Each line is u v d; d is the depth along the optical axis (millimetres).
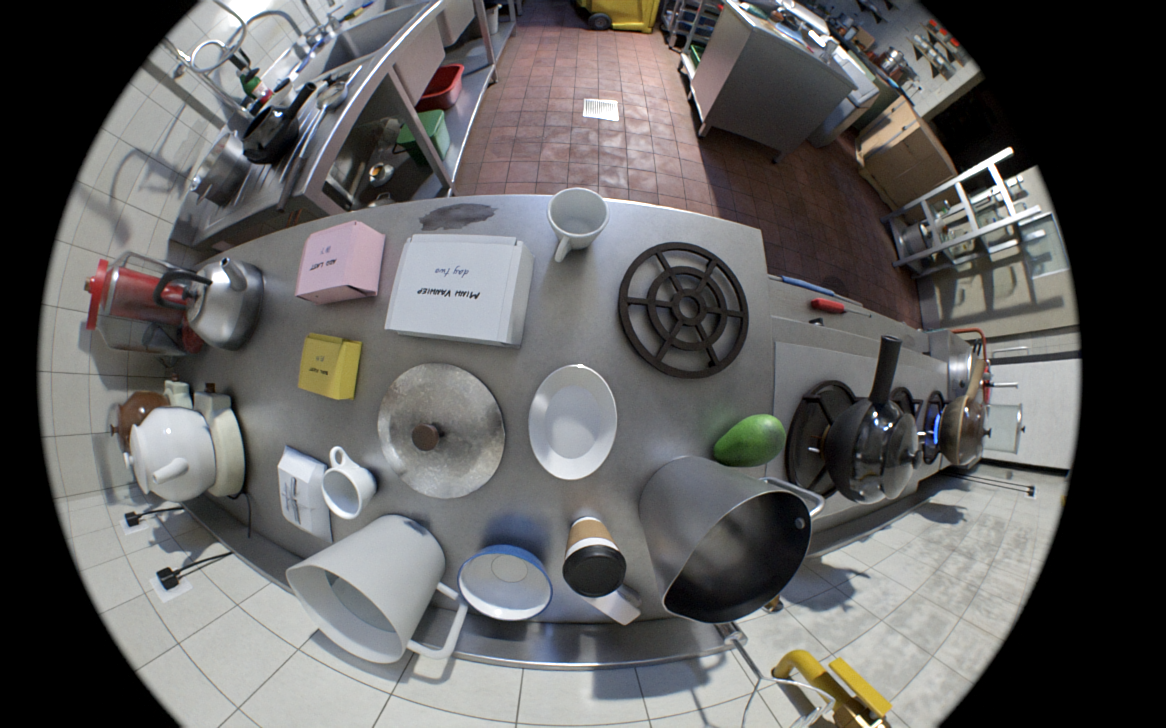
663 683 225
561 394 359
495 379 364
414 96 644
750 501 297
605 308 368
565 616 352
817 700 101
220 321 285
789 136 998
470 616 344
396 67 480
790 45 429
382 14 395
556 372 348
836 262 1272
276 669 112
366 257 336
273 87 365
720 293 353
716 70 834
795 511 212
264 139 278
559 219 345
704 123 1142
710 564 286
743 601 207
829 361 446
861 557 368
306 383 335
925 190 791
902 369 446
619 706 195
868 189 1305
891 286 1271
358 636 212
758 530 270
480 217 372
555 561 356
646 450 361
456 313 313
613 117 1296
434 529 357
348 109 371
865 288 1268
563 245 309
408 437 342
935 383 445
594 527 313
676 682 223
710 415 363
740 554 271
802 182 1293
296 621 214
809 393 433
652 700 198
